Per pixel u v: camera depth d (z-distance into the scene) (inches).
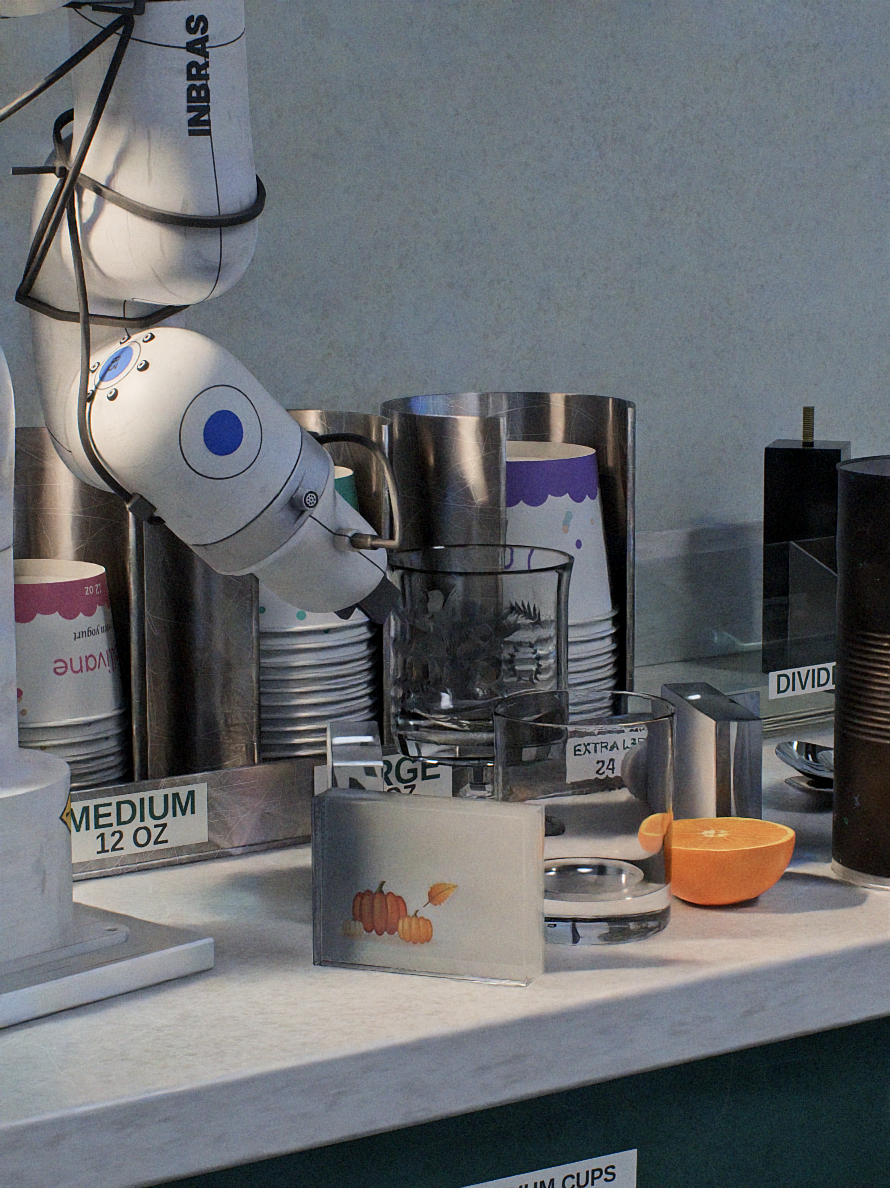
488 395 71.39
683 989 52.43
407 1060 49.30
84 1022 50.06
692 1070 54.10
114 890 58.34
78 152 53.35
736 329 82.09
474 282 77.07
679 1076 53.95
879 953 54.95
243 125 54.36
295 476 55.77
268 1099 47.87
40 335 56.65
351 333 75.19
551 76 77.59
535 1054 50.78
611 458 70.29
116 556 63.95
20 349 70.17
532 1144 52.26
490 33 76.37
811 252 83.23
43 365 56.74
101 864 59.26
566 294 78.74
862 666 57.82
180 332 55.03
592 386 79.60
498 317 77.62
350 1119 48.81
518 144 77.28
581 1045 51.31
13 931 50.91
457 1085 49.94
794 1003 53.94
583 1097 52.76
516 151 77.28
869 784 58.00
